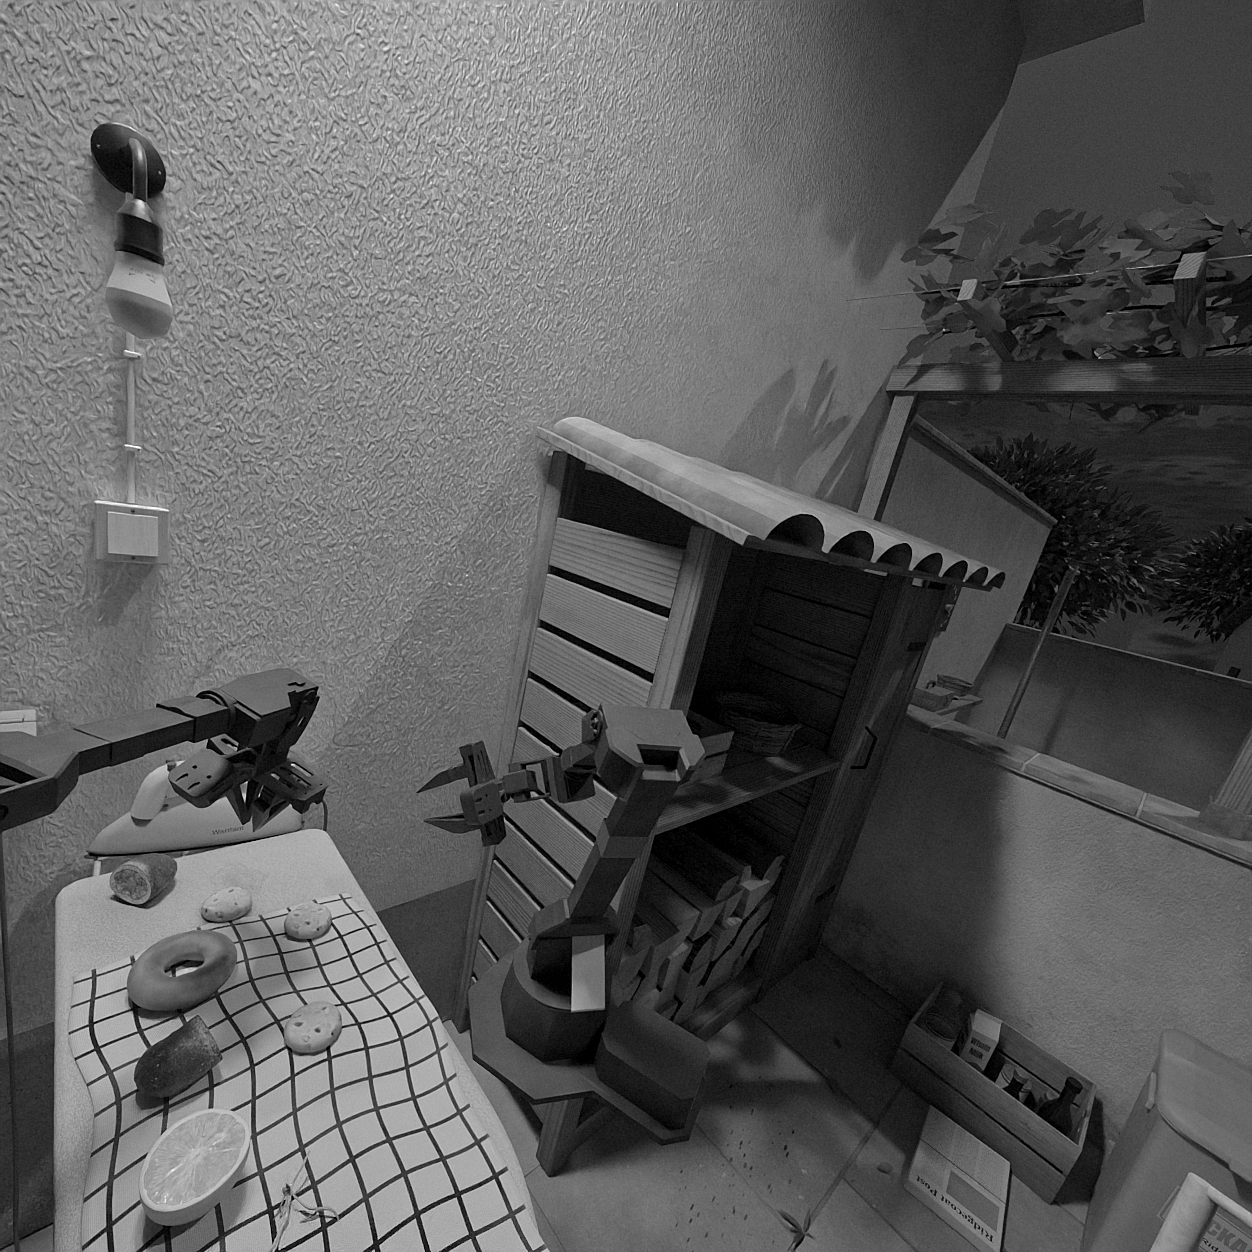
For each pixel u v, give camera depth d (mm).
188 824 874
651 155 1150
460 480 1111
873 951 2119
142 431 784
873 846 2110
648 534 1487
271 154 777
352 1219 488
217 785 582
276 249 813
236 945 721
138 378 763
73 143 662
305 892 830
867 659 1605
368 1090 589
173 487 826
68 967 650
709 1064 1654
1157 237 1192
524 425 1163
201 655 919
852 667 1655
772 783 1416
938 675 3506
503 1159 555
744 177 1325
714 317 1407
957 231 2036
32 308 683
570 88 1005
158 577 849
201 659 921
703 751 528
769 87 1287
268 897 807
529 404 1155
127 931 709
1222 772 3694
